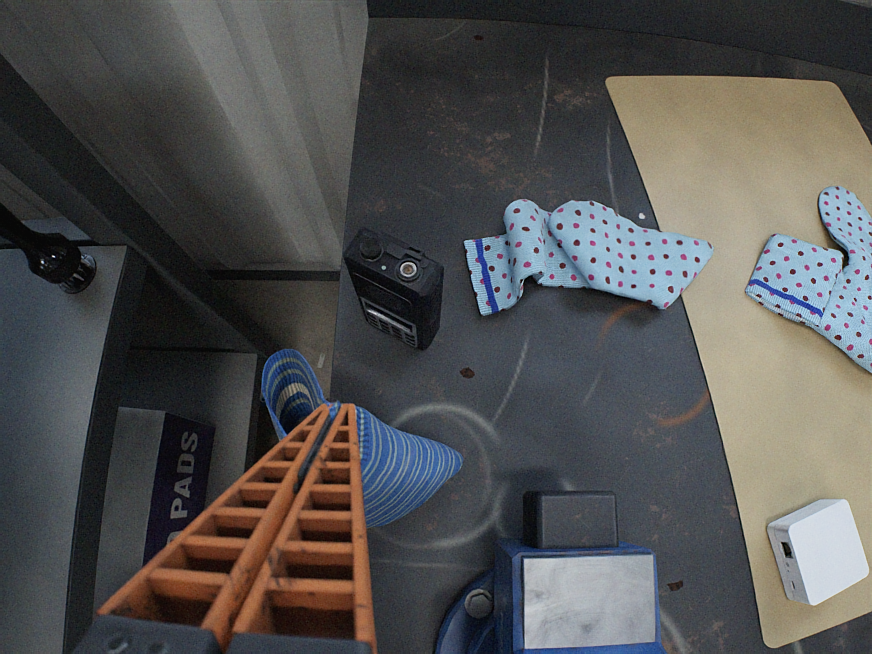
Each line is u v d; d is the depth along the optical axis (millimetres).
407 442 243
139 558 658
